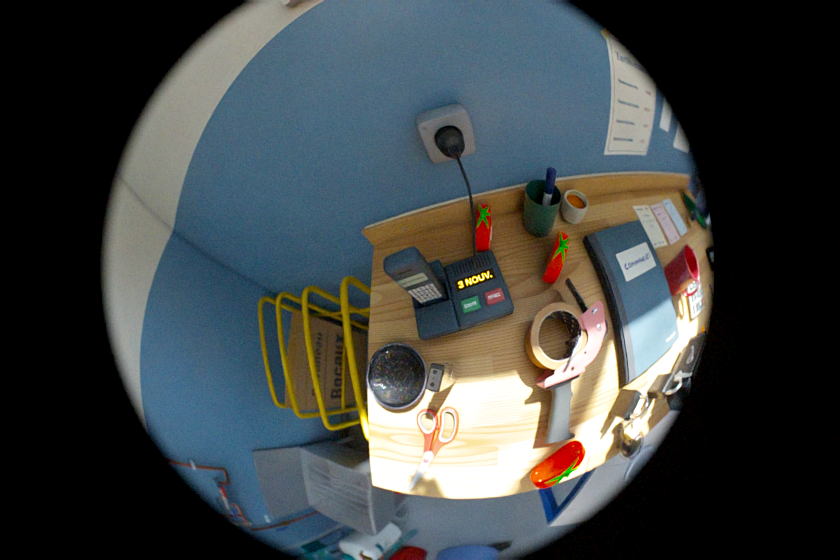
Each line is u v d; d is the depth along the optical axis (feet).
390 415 0.984
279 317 2.053
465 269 1.113
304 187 1.118
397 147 0.936
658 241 0.553
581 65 0.273
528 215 1.031
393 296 1.364
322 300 3.039
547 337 0.847
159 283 0.858
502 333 0.974
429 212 1.319
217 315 1.681
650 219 0.636
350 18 0.283
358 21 0.305
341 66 0.505
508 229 1.232
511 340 0.934
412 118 0.785
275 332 2.584
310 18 0.226
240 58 0.252
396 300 1.342
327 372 2.763
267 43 0.259
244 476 0.795
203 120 0.434
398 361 1.109
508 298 0.935
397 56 0.491
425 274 0.833
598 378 0.579
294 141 0.815
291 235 1.545
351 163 1.008
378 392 1.020
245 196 1.073
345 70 0.527
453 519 1.411
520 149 0.884
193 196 0.880
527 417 0.691
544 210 0.888
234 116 0.538
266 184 1.031
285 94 0.557
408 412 0.959
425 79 0.597
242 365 1.828
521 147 0.871
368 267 2.094
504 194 1.144
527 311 0.963
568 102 0.521
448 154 0.740
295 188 1.112
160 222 0.872
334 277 2.293
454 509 1.598
